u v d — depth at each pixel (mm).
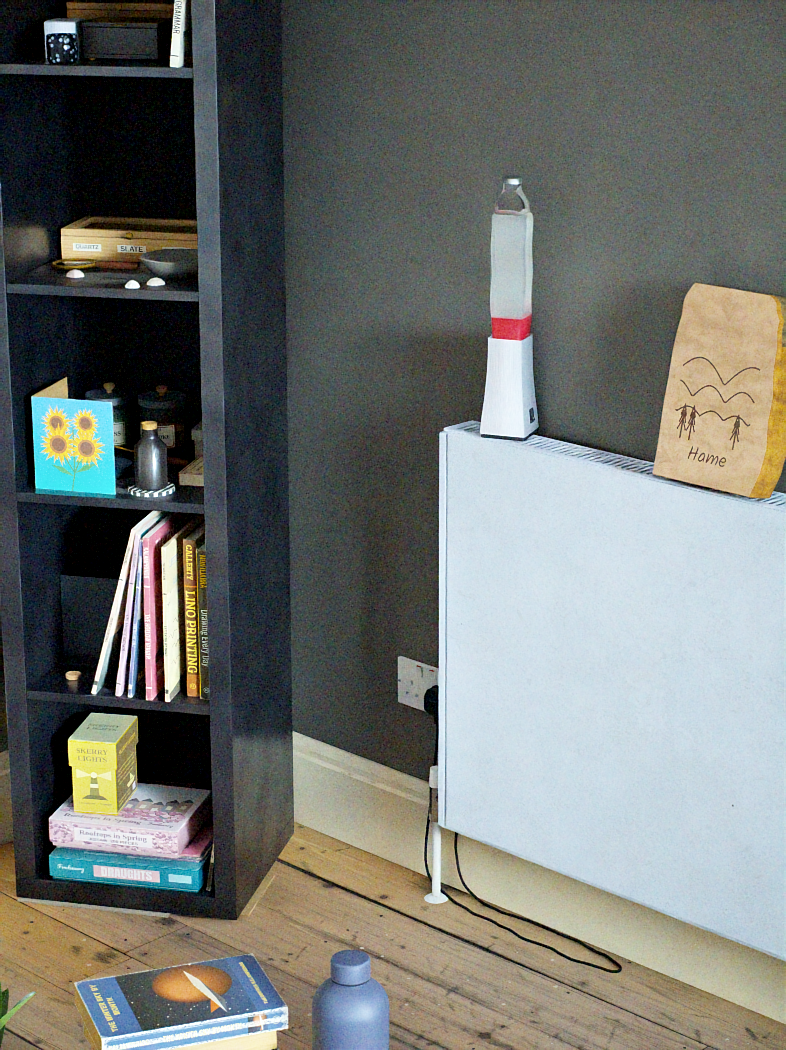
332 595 4288
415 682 4171
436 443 4022
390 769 4271
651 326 3644
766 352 3415
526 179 3757
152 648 3976
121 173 4120
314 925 4063
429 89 3861
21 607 3993
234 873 4046
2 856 4329
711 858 3641
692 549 3538
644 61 3546
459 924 4065
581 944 3988
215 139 3683
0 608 4281
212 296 3758
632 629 3655
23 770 4082
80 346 4184
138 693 4025
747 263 3493
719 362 3470
